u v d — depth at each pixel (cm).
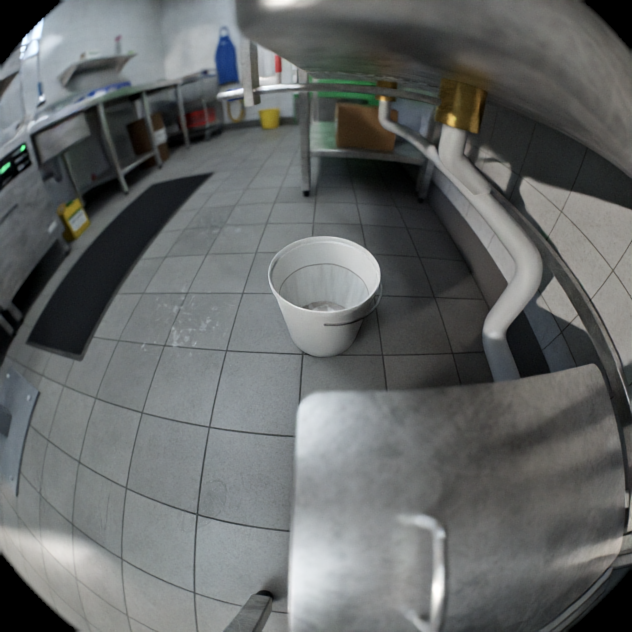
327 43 11.0
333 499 14.9
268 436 46.5
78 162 121.4
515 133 44.7
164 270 79.9
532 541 9.4
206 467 41.1
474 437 17.3
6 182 32.3
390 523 13.5
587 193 26.7
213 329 63.6
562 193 34.4
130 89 98.1
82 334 59.5
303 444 17.7
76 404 44.5
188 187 131.4
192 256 84.6
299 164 149.5
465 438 17.4
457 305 69.9
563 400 18.1
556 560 6.5
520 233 24.7
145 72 153.2
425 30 5.6
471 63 8.9
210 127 246.7
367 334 63.2
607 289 25.2
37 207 60.6
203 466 41.1
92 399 46.6
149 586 19.1
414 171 131.5
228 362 57.4
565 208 34.6
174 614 15.4
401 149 112.1
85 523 23.9
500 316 28.9
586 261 30.7
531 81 6.6
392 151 107.1
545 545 8.5
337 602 9.1
